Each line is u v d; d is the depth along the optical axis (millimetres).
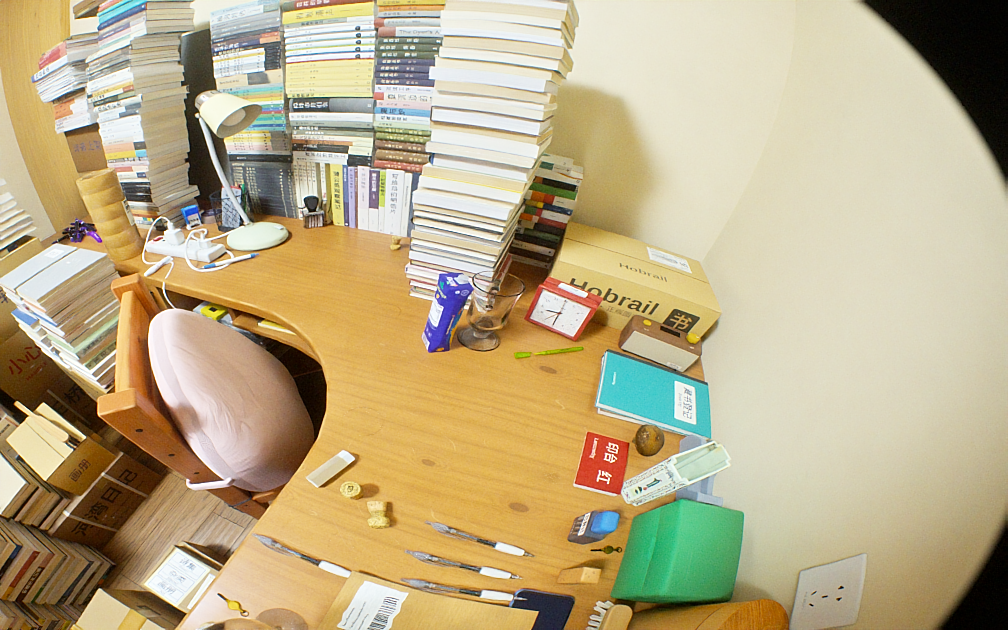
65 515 738
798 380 334
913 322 142
